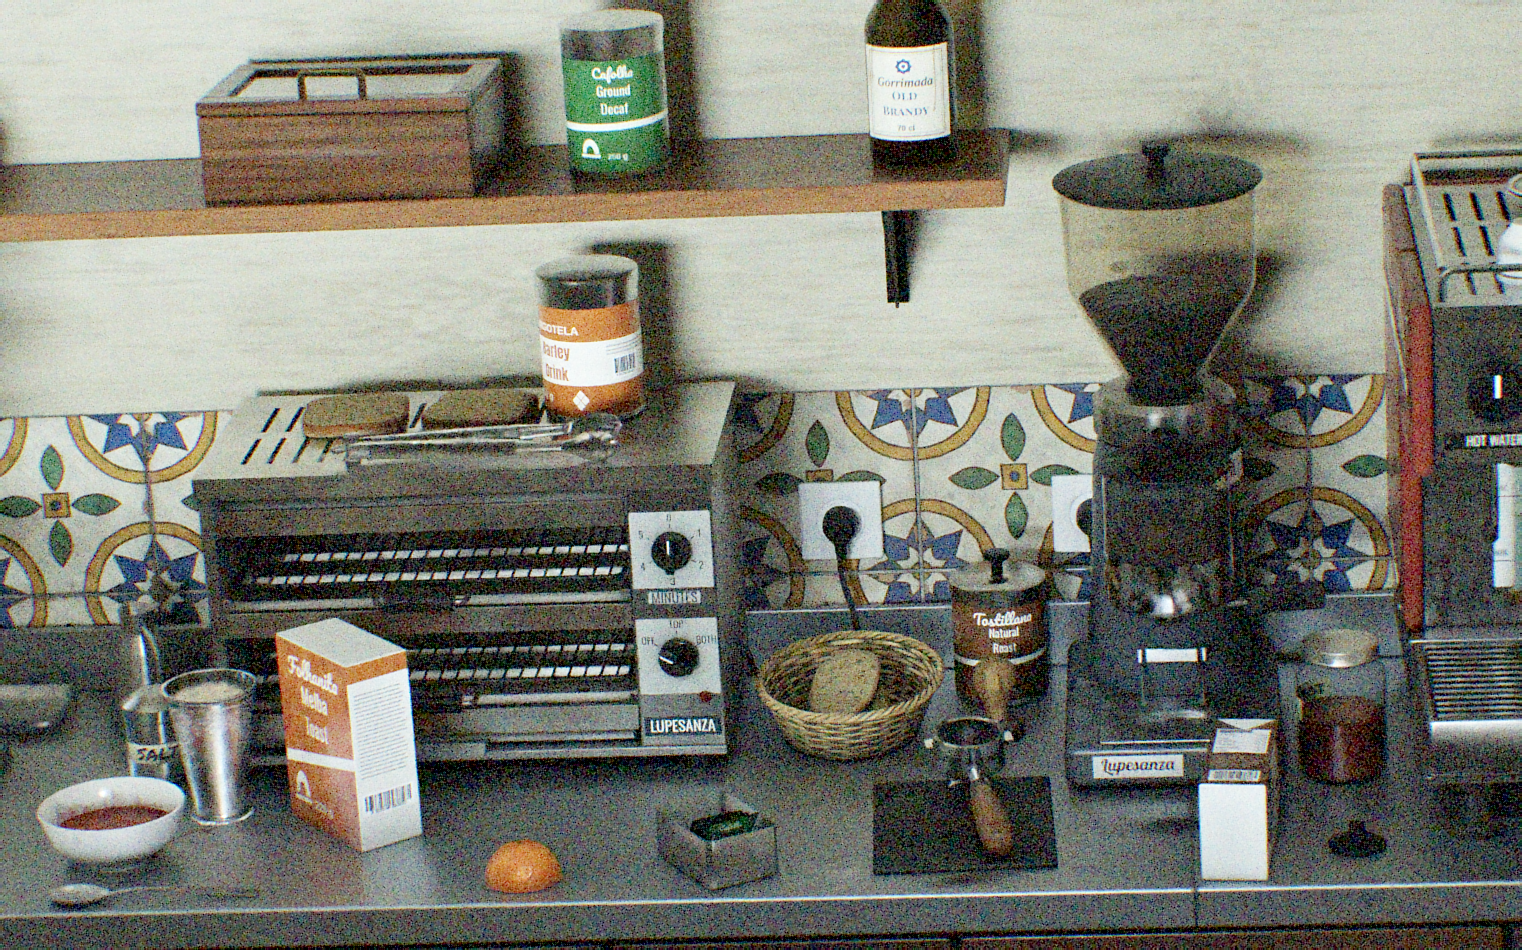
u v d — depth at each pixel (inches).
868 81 172.72
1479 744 161.15
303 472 172.26
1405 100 176.50
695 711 173.72
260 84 178.52
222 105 172.33
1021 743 175.72
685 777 174.27
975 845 165.50
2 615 187.71
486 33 178.45
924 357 181.23
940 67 171.78
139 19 179.34
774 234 180.11
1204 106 177.18
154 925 164.68
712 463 170.62
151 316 183.16
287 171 172.78
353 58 179.17
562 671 179.15
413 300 182.11
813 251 180.21
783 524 183.88
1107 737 170.02
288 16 178.84
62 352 183.92
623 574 173.57
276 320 182.81
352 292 182.20
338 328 182.71
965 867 163.71
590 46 171.94
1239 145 177.56
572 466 171.06
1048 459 182.16
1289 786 169.90
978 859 164.22
